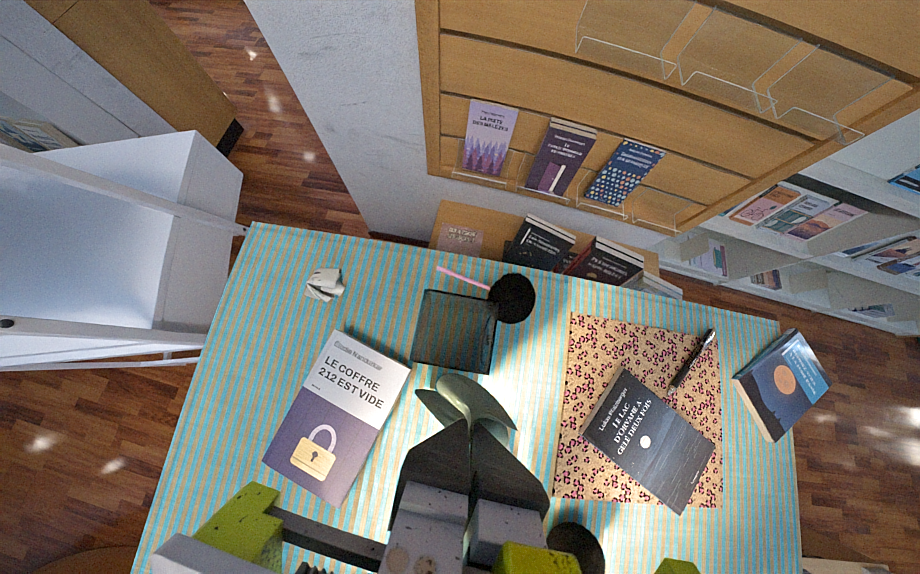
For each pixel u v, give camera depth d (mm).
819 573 746
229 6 1789
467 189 810
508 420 166
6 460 937
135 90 908
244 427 274
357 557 67
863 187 598
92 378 1054
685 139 449
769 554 267
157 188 455
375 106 559
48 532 885
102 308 390
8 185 438
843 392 1265
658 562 261
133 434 1011
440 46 396
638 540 266
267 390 286
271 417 279
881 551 1050
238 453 266
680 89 371
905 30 233
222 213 568
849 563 758
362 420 265
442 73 442
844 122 337
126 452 990
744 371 318
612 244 587
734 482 287
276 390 287
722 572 260
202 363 288
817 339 1341
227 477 259
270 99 1535
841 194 856
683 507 264
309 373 273
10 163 232
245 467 263
